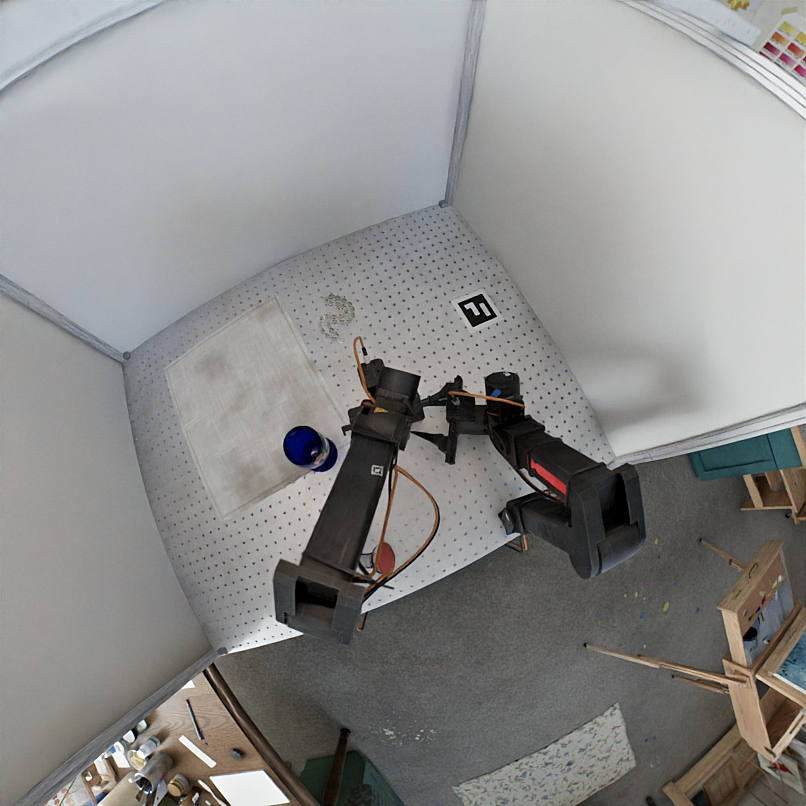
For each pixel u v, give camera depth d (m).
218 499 0.685
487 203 0.755
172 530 0.660
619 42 0.213
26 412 0.354
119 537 0.502
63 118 0.216
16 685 0.149
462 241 0.876
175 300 0.739
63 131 0.230
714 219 0.263
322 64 0.378
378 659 1.284
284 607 0.286
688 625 1.253
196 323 0.803
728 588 1.295
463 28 0.372
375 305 0.816
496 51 0.388
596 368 0.679
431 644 1.310
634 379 0.571
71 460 0.448
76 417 0.505
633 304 0.494
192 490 0.689
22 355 0.368
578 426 0.744
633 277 0.465
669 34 0.160
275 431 0.730
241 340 0.787
